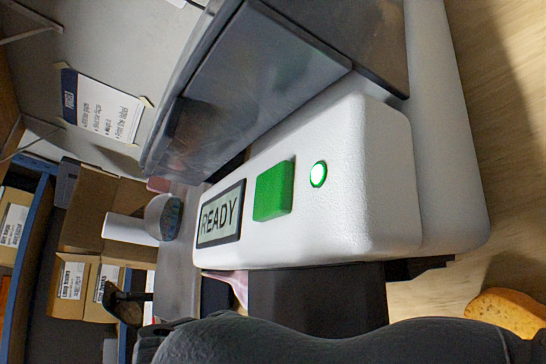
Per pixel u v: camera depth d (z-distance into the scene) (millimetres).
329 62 79
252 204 97
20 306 302
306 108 158
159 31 364
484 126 163
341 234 65
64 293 427
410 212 82
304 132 91
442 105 132
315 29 75
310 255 71
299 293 107
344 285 96
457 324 55
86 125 458
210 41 62
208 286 219
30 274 395
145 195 412
